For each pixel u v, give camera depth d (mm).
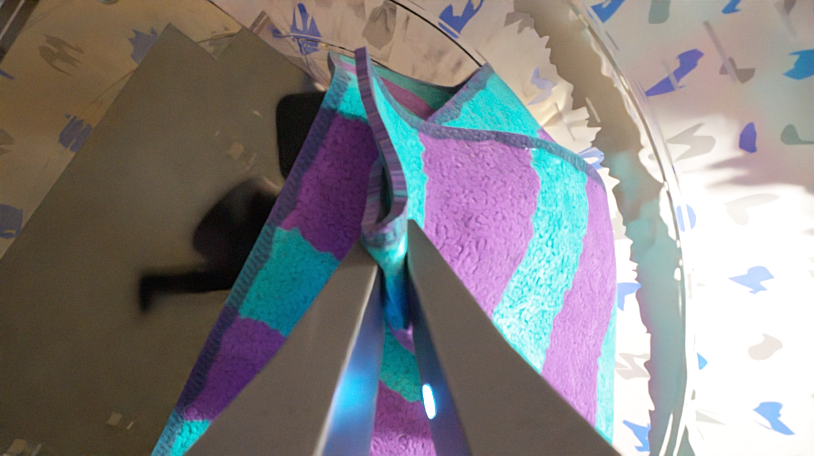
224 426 67
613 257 165
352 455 83
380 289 102
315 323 83
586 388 158
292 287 139
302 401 70
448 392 71
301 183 133
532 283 138
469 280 122
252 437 66
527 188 133
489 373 72
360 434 88
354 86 135
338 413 72
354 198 135
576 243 147
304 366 75
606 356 171
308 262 138
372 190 105
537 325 143
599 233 157
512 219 128
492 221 125
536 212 134
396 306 99
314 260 138
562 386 150
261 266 137
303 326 82
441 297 86
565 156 147
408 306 108
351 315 84
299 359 76
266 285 138
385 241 93
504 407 67
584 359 159
